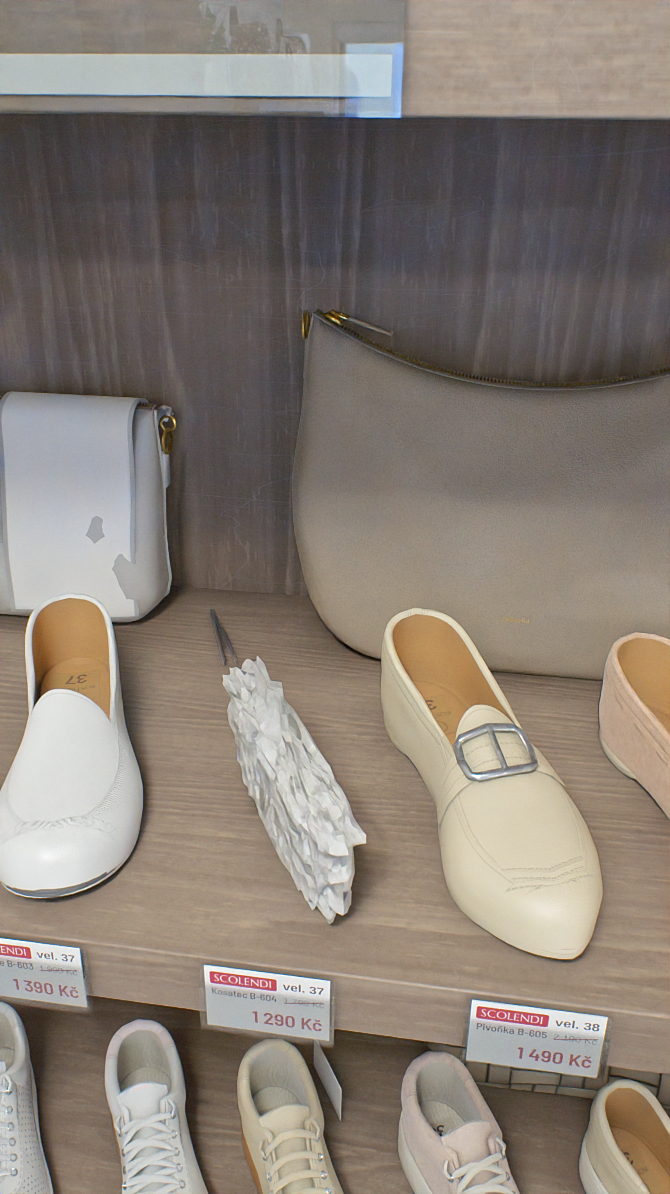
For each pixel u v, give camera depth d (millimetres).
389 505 728
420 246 749
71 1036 1004
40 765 583
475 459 716
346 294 773
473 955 515
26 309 818
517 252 740
